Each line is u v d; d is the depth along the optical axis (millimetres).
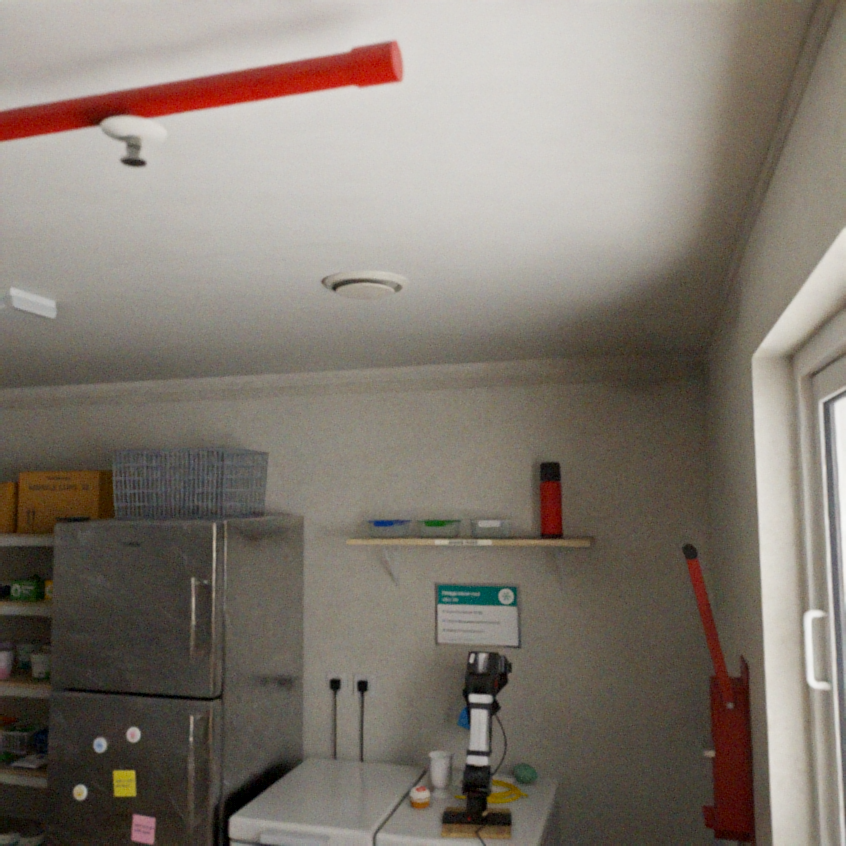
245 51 913
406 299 2065
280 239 1577
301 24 862
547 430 2952
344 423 3174
